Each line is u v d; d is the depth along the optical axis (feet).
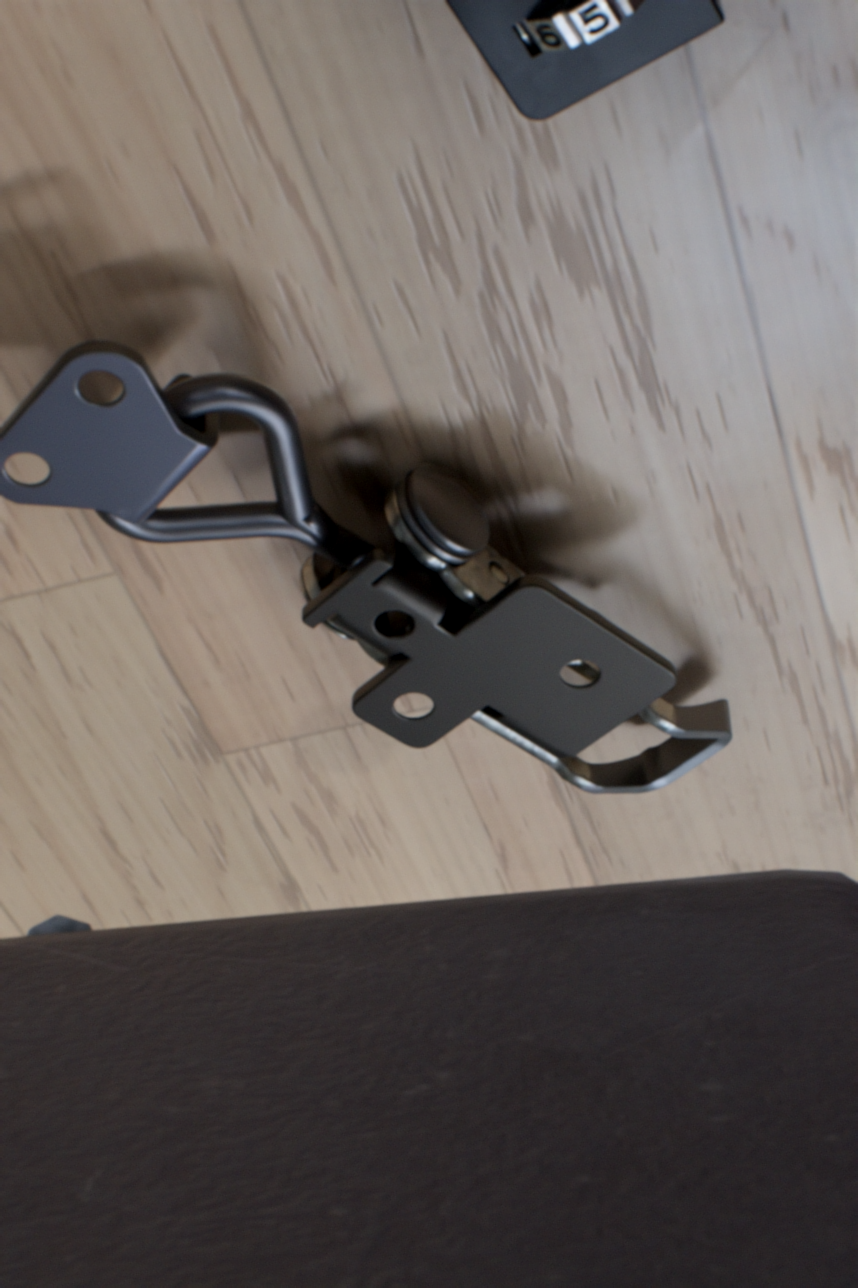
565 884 1.212
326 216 0.887
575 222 0.896
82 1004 0.199
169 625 1.050
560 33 0.772
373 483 0.992
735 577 1.048
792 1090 0.173
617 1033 0.185
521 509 1.009
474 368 0.948
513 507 1.007
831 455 0.995
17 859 1.171
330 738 1.115
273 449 0.921
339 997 0.196
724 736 1.078
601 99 0.855
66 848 1.167
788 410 0.974
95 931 0.217
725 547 1.033
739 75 0.851
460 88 0.848
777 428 0.982
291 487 0.938
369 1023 0.191
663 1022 0.186
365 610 0.973
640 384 0.959
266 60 0.835
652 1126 0.170
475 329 0.933
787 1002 0.188
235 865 1.185
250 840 1.170
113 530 1.004
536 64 0.787
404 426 0.969
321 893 1.206
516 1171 0.165
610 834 1.183
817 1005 0.187
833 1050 0.179
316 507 0.956
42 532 1.003
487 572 0.993
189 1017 0.194
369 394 0.955
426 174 0.875
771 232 0.905
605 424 0.974
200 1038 0.190
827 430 0.984
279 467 0.929
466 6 0.769
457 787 1.148
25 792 1.132
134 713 1.094
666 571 1.042
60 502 0.921
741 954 0.198
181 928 0.215
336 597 0.967
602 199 0.889
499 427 0.972
